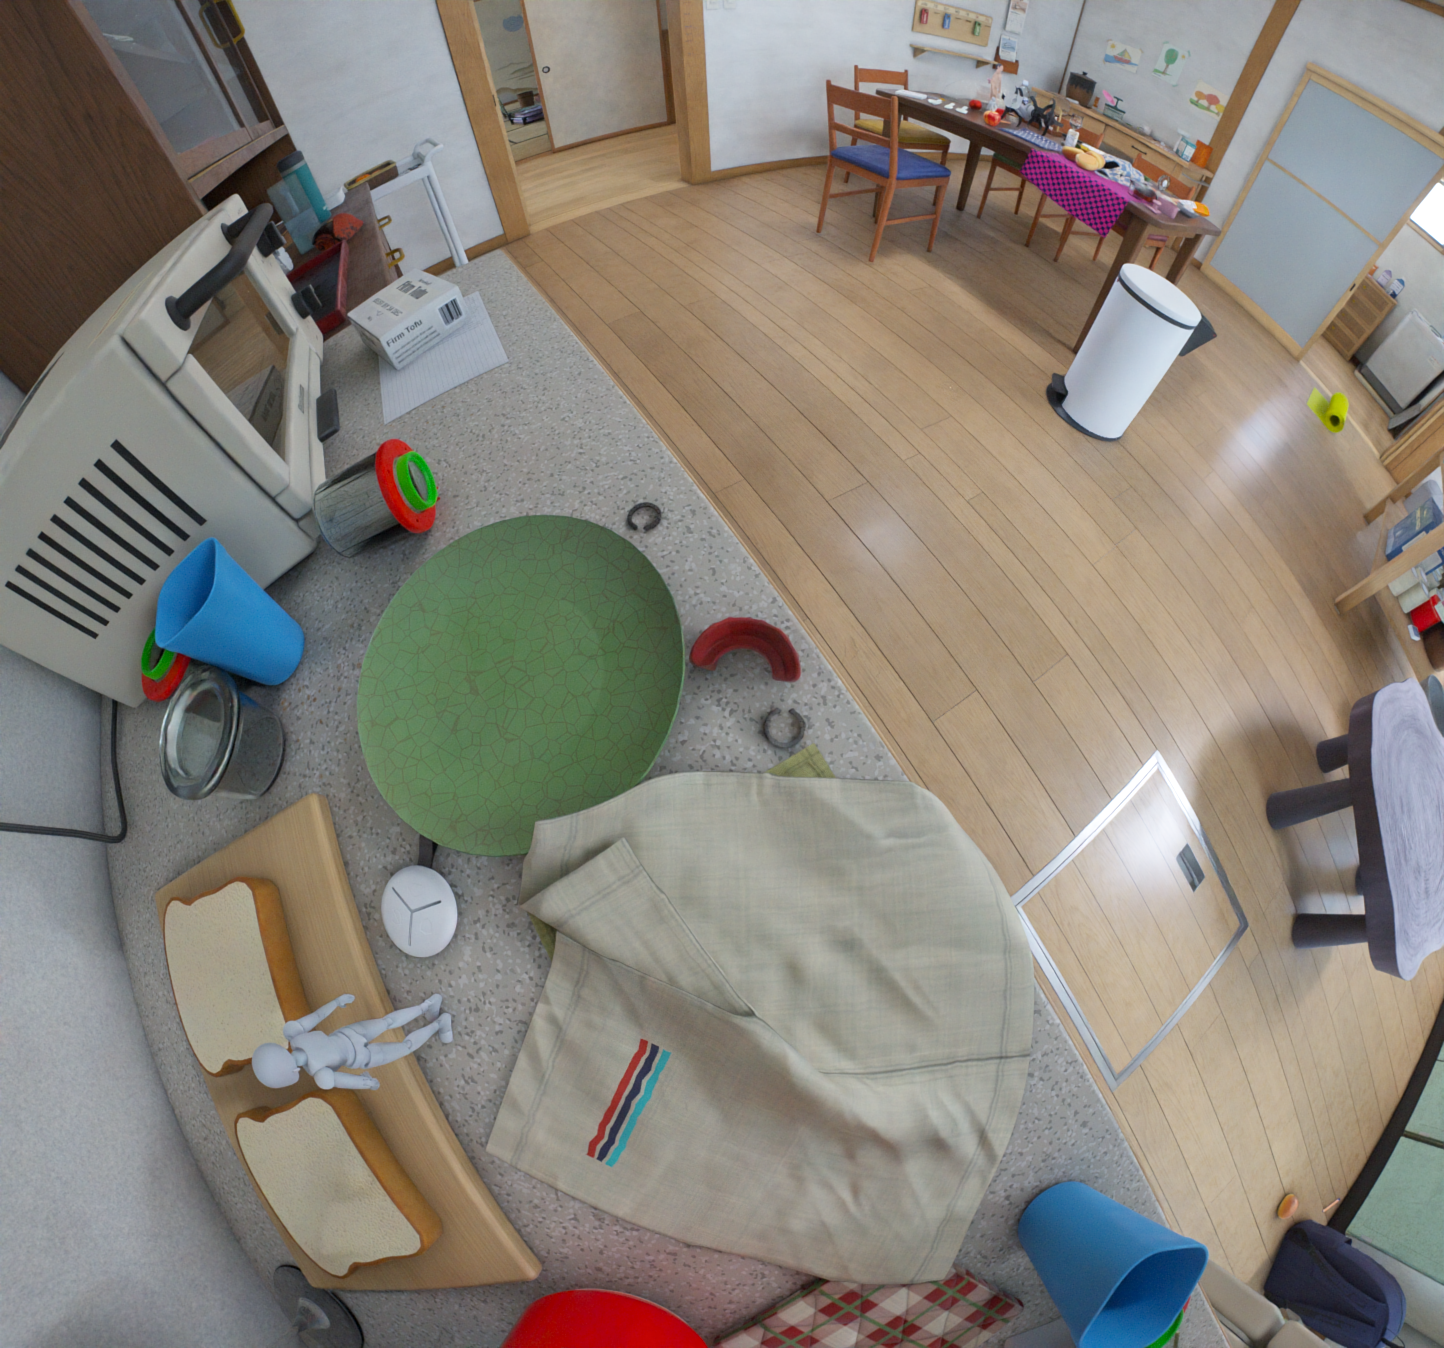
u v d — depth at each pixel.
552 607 0.293
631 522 0.318
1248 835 1.023
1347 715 1.114
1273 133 1.016
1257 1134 0.668
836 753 0.268
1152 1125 0.771
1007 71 1.908
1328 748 1.027
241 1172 0.163
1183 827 1.054
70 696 0.253
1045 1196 0.165
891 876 0.242
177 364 0.148
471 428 0.364
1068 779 1.121
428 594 0.289
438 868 0.251
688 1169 0.191
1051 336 1.747
